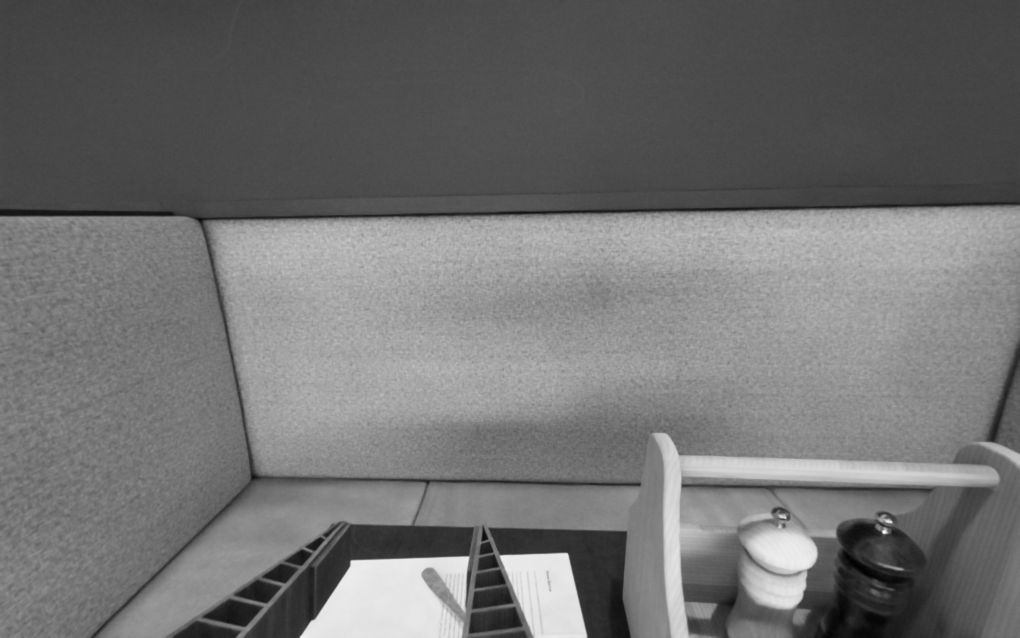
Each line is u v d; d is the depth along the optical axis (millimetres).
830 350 993
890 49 928
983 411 1013
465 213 979
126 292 790
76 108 1056
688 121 986
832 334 983
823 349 994
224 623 109
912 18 911
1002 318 951
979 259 926
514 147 1022
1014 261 922
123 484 782
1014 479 294
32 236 645
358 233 991
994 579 307
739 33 936
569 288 991
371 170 1054
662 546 312
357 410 1108
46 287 659
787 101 964
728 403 1042
